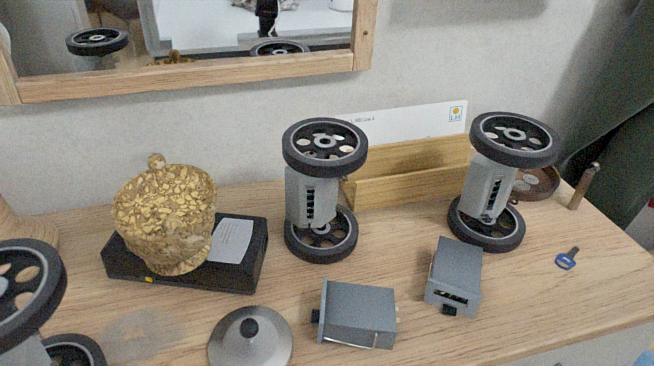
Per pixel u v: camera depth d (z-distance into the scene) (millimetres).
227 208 654
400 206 663
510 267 568
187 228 437
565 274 560
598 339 543
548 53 743
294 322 497
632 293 536
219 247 529
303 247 568
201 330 487
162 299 519
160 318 498
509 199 598
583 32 737
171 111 621
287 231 592
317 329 490
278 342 464
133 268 524
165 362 455
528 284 546
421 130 707
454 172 658
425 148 681
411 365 457
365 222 633
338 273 556
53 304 338
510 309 515
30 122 578
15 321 314
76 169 633
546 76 771
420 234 615
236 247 529
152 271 522
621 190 734
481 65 720
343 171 486
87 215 637
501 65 731
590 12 718
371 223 632
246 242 536
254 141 686
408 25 644
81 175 640
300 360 459
